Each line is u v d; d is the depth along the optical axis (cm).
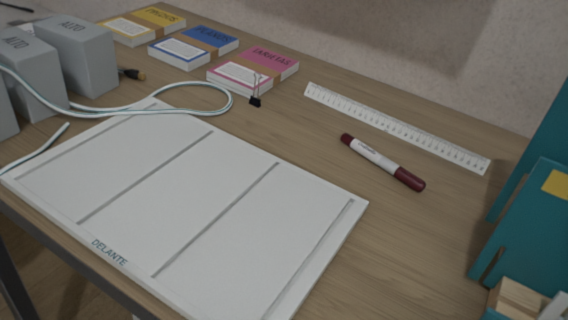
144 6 103.3
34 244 147.4
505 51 65.2
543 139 43.6
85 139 53.6
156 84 68.6
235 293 38.8
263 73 72.1
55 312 128.8
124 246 41.4
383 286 42.7
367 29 75.7
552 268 38.5
